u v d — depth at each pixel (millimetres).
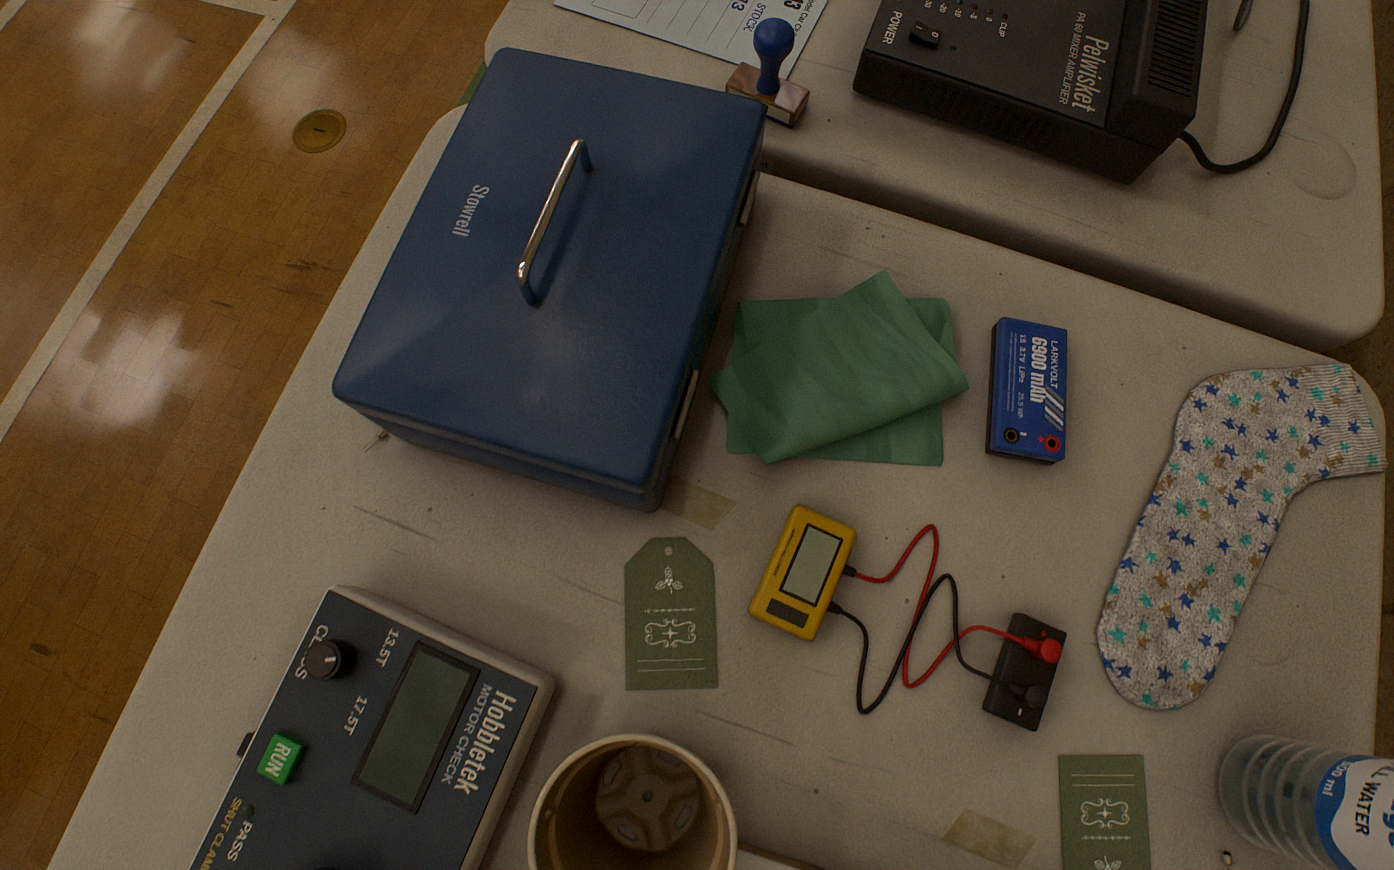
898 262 460
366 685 337
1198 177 488
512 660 361
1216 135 501
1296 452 416
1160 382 437
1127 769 364
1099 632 384
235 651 377
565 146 378
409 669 338
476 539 400
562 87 391
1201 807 359
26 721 1024
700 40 516
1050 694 377
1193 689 371
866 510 409
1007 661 371
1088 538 405
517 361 338
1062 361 420
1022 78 452
